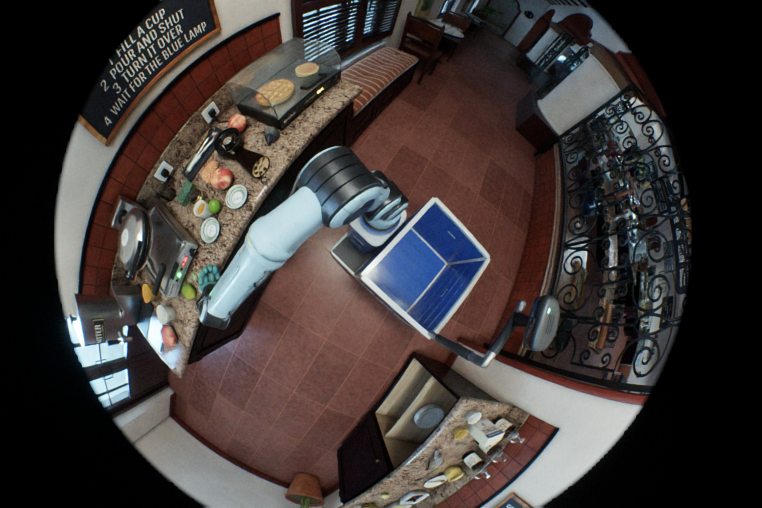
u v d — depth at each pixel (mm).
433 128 1955
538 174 2091
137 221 322
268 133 656
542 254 1547
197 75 403
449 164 1887
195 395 1016
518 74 3028
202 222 603
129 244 296
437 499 352
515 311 519
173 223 509
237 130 627
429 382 1044
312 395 1294
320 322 1439
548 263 1397
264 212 799
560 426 294
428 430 960
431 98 2069
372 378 1405
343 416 1285
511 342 1359
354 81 1349
